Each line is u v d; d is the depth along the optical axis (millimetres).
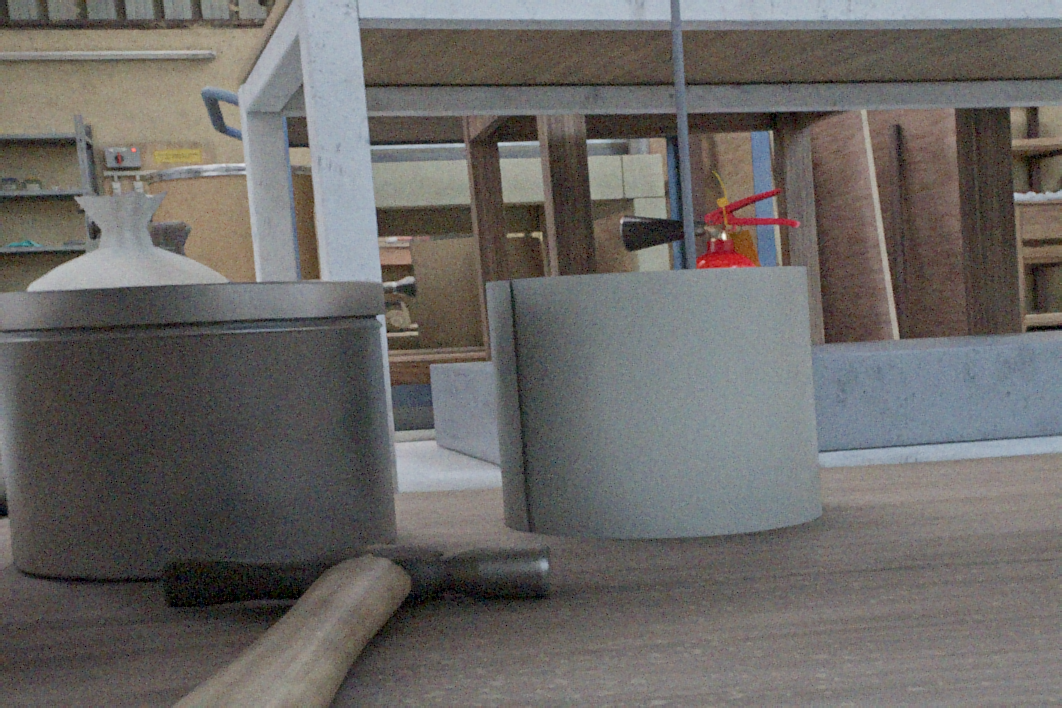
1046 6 1159
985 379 1253
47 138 8308
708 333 438
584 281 440
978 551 396
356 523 430
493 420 1225
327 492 421
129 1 8620
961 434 1250
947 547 404
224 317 402
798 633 307
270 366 410
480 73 1432
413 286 5458
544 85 1524
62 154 8513
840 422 1221
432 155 3331
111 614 362
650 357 437
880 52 1427
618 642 305
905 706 250
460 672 286
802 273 466
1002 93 1647
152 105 8570
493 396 1218
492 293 470
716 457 441
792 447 455
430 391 2450
